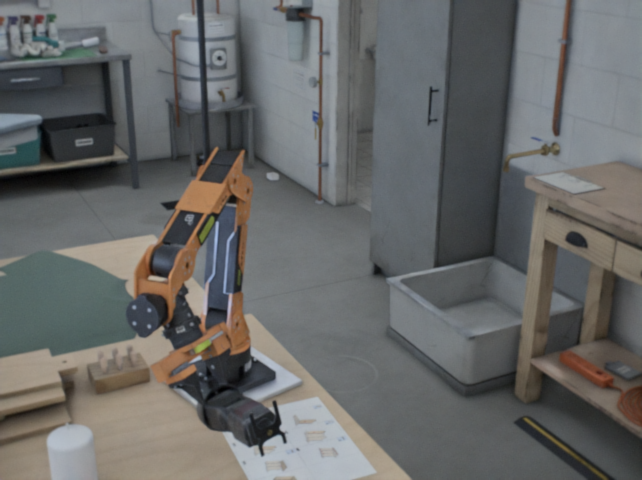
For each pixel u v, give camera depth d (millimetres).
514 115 3715
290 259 4610
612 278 3285
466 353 3286
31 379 1624
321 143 5334
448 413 3235
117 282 2355
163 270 1416
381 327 3883
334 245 4800
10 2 5550
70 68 5866
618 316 3359
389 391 3378
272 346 1871
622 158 3204
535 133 3614
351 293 4216
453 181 3749
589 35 3249
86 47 5514
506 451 3014
